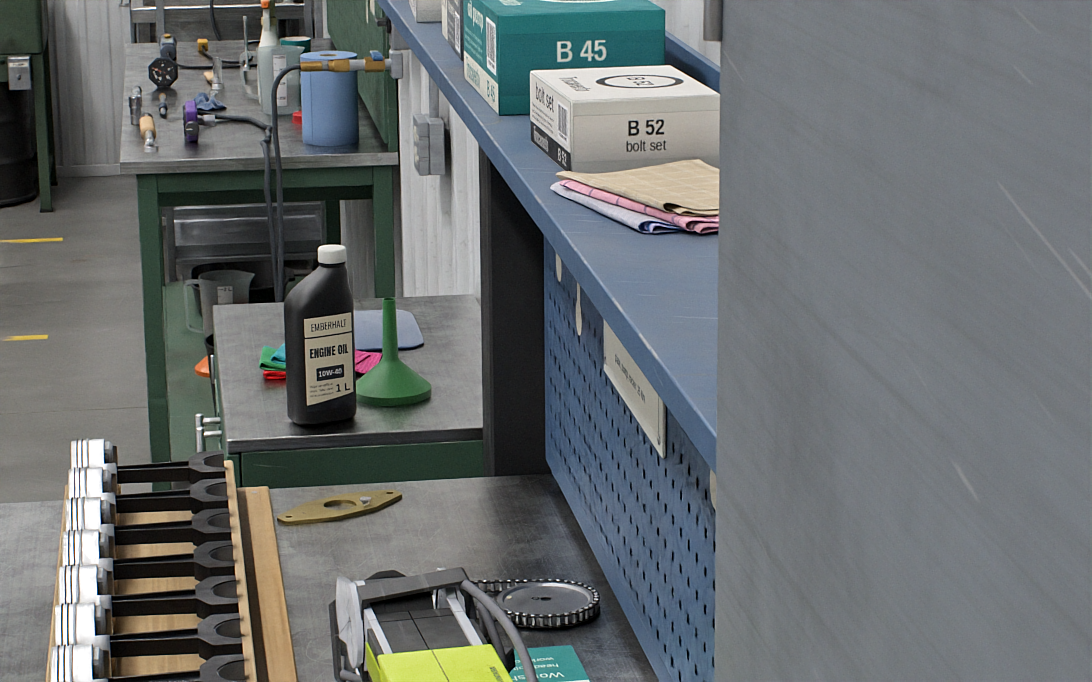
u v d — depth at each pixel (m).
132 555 3.029
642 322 1.513
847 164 0.785
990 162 0.649
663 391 1.419
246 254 7.829
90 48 10.024
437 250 5.072
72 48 10.014
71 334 7.687
